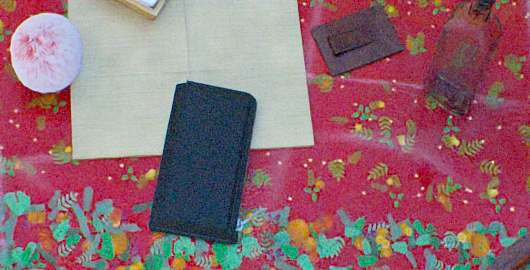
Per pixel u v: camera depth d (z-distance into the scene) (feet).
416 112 5.450
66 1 5.553
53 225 5.111
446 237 5.215
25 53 5.168
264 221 5.186
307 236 5.167
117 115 5.321
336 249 5.157
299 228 5.185
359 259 5.146
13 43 5.252
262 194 5.236
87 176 5.212
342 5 5.649
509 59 5.595
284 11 5.595
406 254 5.171
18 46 5.208
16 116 5.302
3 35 5.459
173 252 5.100
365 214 5.232
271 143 5.319
